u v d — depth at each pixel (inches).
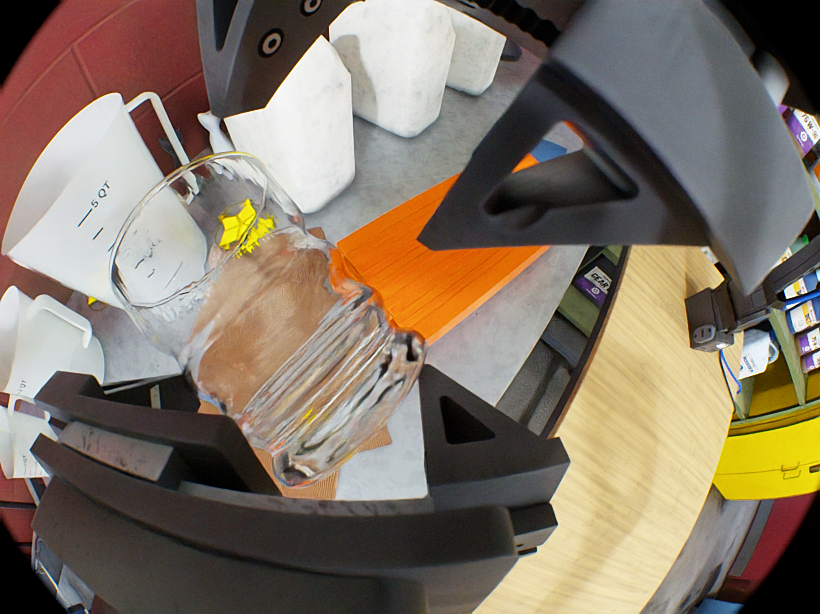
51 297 12.02
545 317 15.84
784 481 17.58
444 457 2.56
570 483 12.57
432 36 12.34
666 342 15.62
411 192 17.78
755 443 25.81
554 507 12.13
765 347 22.01
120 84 9.22
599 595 9.89
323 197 15.89
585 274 47.37
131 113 11.37
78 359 12.35
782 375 23.66
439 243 2.26
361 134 19.24
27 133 4.88
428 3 10.80
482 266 12.47
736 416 32.62
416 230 12.78
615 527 11.61
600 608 9.45
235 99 2.21
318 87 10.13
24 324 9.83
